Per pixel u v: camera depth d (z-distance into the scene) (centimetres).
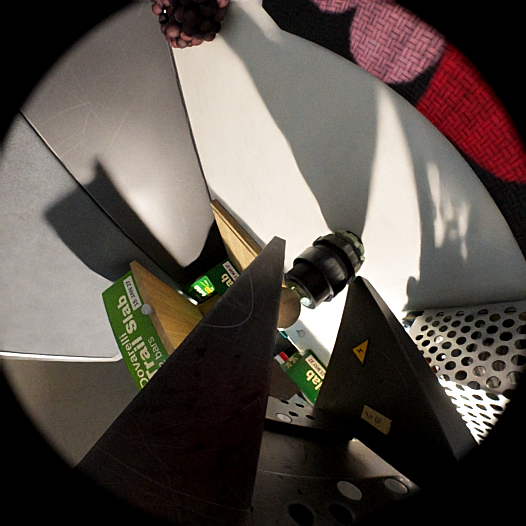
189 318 35.7
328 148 7.5
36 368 70.7
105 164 15.3
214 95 11.4
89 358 36.3
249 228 23.7
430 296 6.8
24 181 9.5
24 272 13.8
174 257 36.4
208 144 18.2
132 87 11.6
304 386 31.6
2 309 12.6
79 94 8.8
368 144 5.8
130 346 19.9
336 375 7.0
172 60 11.9
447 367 6.2
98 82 9.2
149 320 21.8
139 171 19.1
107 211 19.3
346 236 9.1
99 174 15.5
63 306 21.9
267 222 18.1
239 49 6.7
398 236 7.0
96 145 13.2
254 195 16.9
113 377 145.4
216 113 12.9
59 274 18.6
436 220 5.1
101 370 135.9
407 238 6.7
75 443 61.1
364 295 7.9
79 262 20.5
